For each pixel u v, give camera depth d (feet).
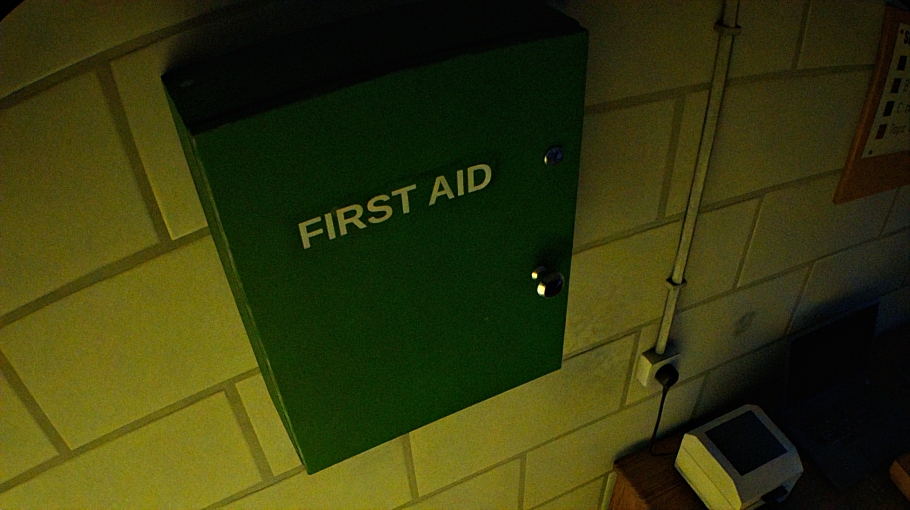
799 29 2.705
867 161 3.642
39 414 2.556
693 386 4.880
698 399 5.073
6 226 1.930
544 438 4.477
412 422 2.912
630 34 2.435
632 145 2.918
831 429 5.052
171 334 2.604
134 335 2.520
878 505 4.753
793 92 3.035
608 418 4.665
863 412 5.134
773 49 2.759
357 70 1.718
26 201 1.908
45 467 2.767
